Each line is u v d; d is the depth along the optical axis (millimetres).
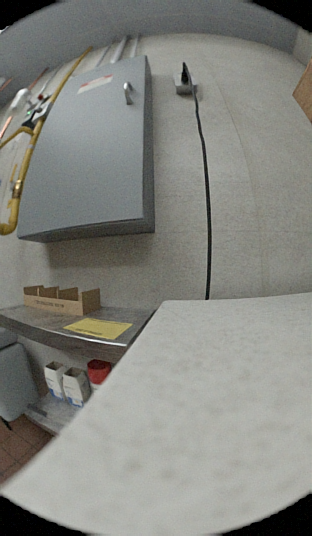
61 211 325
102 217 304
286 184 336
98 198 307
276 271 342
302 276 326
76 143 328
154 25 329
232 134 366
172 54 408
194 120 387
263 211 348
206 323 155
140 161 293
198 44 381
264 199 350
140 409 50
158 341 120
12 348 354
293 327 108
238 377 65
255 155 353
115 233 392
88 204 311
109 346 201
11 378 305
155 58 424
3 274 518
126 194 296
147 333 137
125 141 302
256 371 66
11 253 507
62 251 452
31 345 481
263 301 221
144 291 403
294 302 186
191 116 389
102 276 424
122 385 66
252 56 320
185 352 100
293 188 331
